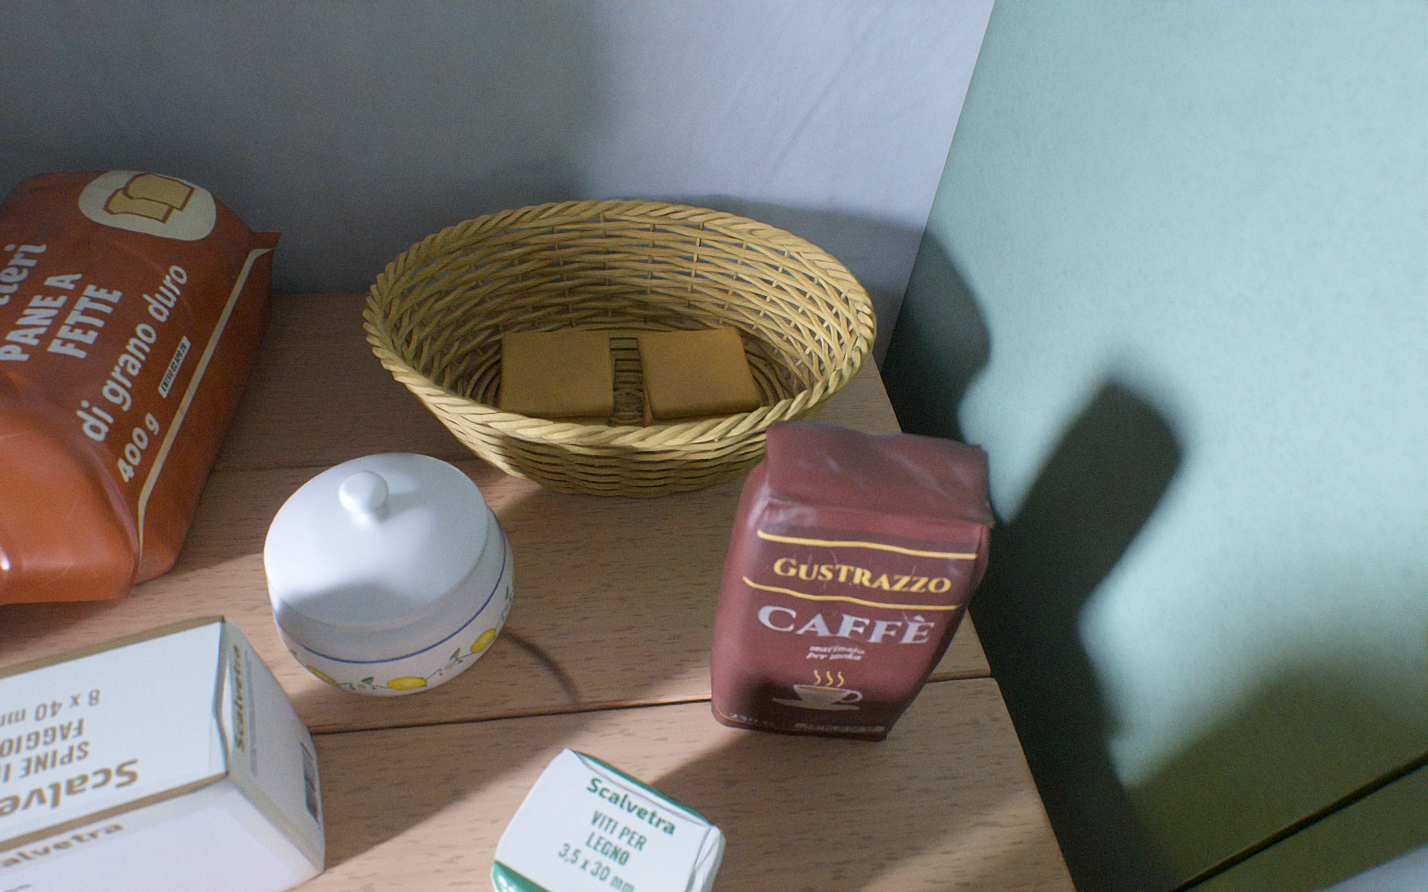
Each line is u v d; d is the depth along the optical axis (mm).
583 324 517
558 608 384
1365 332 241
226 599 375
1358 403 244
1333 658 257
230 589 378
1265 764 286
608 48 441
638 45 441
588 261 490
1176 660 328
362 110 447
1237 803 300
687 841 245
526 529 412
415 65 433
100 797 225
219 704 245
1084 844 399
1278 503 275
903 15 445
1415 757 233
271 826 259
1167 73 316
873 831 328
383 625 295
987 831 331
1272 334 274
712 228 480
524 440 378
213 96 431
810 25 444
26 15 392
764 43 448
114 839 230
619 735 346
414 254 431
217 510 406
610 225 479
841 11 440
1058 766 418
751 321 498
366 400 462
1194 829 323
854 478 240
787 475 240
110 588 319
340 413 454
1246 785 295
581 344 470
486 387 471
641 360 469
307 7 406
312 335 493
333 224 495
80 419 309
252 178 467
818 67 461
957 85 477
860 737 346
